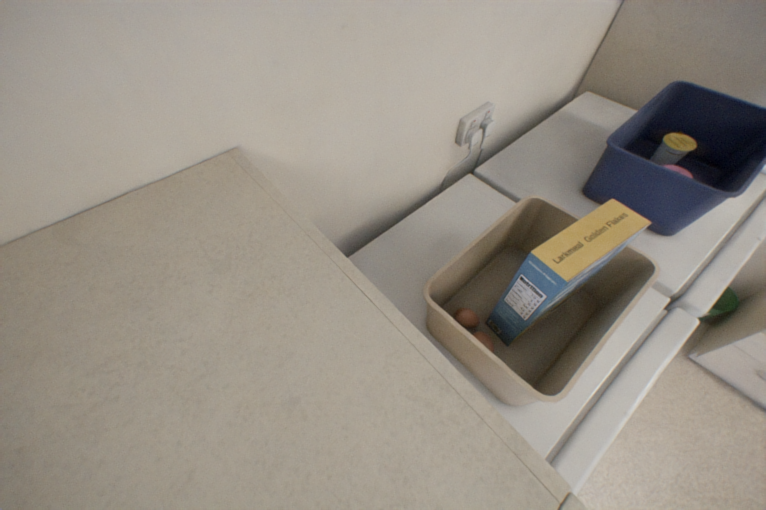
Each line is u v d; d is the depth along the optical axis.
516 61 0.906
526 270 0.552
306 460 0.289
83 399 0.318
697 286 0.820
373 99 0.644
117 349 0.343
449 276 0.679
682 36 1.047
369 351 0.338
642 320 0.767
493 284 0.813
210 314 0.362
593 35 1.120
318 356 0.336
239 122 0.499
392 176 0.848
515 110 1.085
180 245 0.413
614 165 0.862
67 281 0.386
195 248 0.411
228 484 0.281
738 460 2.131
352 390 0.318
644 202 0.868
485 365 0.606
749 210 0.962
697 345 2.489
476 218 0.934
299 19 0.470
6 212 0.399
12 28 0.320
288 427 0.302
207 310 0.365
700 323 2.605
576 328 0.751
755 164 0.819
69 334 0.352
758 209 0.951
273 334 0.349
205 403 0.314
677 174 0.777
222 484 0.281
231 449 0.294
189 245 0.413
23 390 0.324
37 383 0.327
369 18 0.538
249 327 0.354
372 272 0.835
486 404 0.312
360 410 0.309
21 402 0.318
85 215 0.438
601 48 1.201
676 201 0.817
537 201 0.749
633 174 0.845
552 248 0.526
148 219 0.436
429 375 0.326
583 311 0.774
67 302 0.372
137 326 0.356
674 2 1.023
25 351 0.343
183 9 0.386
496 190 1.026
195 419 0.307
